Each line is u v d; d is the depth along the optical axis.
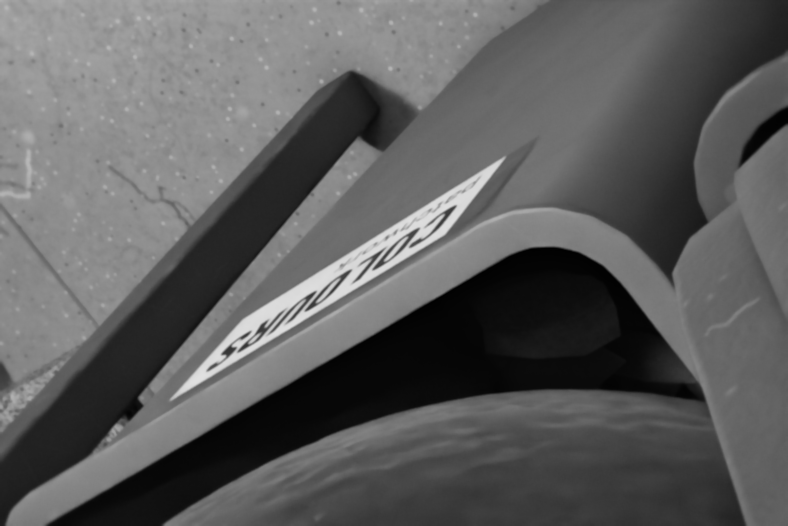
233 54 1.224
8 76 1.294
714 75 0.748
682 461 0.077
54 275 1.363
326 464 0.080
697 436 0.080
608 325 0.976
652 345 0.991
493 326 0.999
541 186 0.665
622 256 0.609
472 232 0.624
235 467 0.883
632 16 0.861
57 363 0.969
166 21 1.229
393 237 0.768
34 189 1.333
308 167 1.119
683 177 0.678
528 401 0.085
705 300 0.057
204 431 0.706
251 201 1.065
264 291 0.880
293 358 0.675
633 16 0.859
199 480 0.863
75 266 1.353
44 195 1.332
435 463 0.078
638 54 0.768
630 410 0.083
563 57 0.892
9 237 1.361
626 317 0.992
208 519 0.079
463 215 0.709
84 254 1.345
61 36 1.263
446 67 1.176
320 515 0.076
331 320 0.661
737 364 0.053
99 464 0.732
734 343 0.054
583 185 0.648
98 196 1.316
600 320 0.976
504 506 0.074
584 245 0.612
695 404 0.086
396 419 0.085
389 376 0.990
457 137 0.896
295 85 1.219
